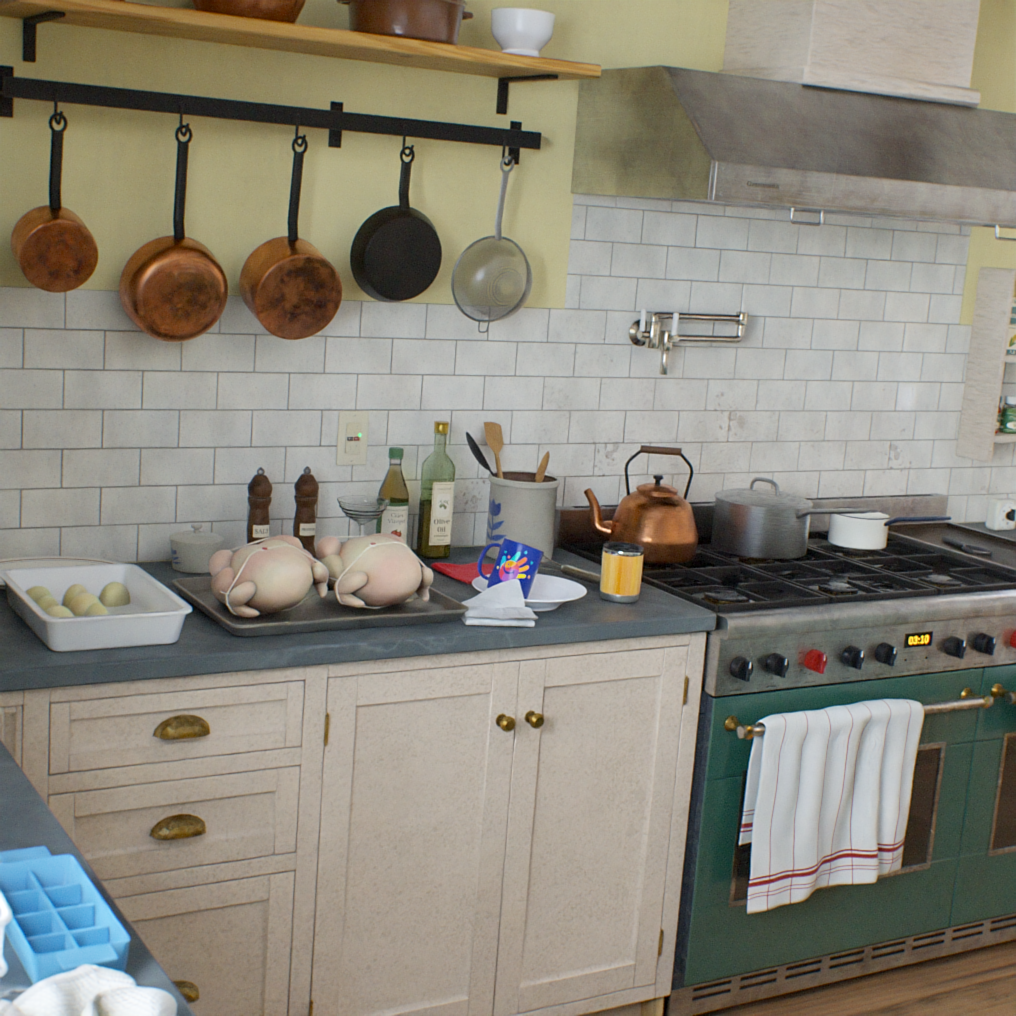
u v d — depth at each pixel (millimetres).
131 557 3125
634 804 3100
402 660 2761
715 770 3128
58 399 2992
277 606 2740
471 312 3397
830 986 3540
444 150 3289
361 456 3328
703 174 3046
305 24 3087
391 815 2824
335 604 2909
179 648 2565
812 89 3346
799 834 3172
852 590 3400
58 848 1766
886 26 3425
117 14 2655
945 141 3445
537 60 3064
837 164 3202
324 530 3325
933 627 3357
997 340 4071
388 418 3349
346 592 2833
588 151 3391
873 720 3224
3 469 2966
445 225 3325
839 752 3190
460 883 2929
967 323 4137
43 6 2596
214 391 3143
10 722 2442
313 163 3152
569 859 3046
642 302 3613
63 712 2472
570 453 3596
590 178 3387
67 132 2903
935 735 3426
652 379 3669
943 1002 3505
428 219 3194
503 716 2888
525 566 2960
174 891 2630
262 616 2789
